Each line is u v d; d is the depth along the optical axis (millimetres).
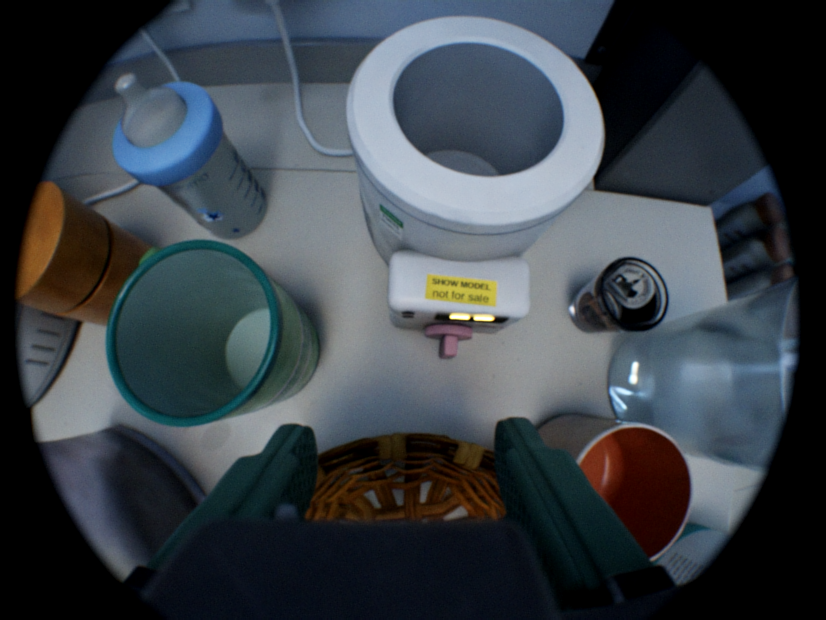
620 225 287
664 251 283
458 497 236
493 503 218
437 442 156
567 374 260
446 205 147
